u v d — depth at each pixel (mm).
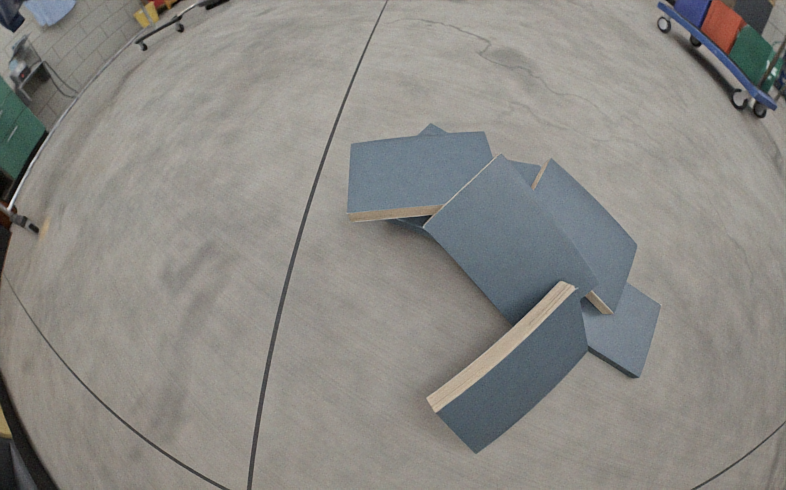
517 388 240
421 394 299
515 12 705
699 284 280
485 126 463
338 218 414
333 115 518
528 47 586
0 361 356
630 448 213
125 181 558
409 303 348
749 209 301
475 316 331
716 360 218
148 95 787
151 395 319
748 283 243
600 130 438
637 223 348
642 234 339
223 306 374
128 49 1582
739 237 286
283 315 360
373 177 336
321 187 443
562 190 297
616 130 436
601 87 500
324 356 331
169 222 462
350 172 345
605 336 273
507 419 247
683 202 347
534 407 271
